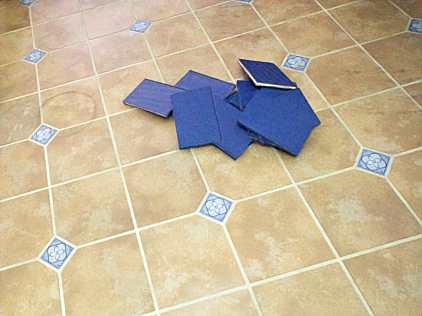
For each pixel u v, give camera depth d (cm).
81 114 120.2
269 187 94.9
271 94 104.1
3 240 98.2
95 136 113.9
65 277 89.7
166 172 102.4
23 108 126.1
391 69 110.8
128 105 119.2
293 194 92.8
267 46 124.8
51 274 90.7
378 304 76.0
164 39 135.4
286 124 98.3
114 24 145.4
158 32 138.3
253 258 85.3
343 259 82.2
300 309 77.7
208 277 84.5
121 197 100.1
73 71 133.1
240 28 132.3
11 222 101.0
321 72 114.5
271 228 88.7
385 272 79.3
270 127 97.7
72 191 103.6
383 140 97.6
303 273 81.7
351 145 98.2
